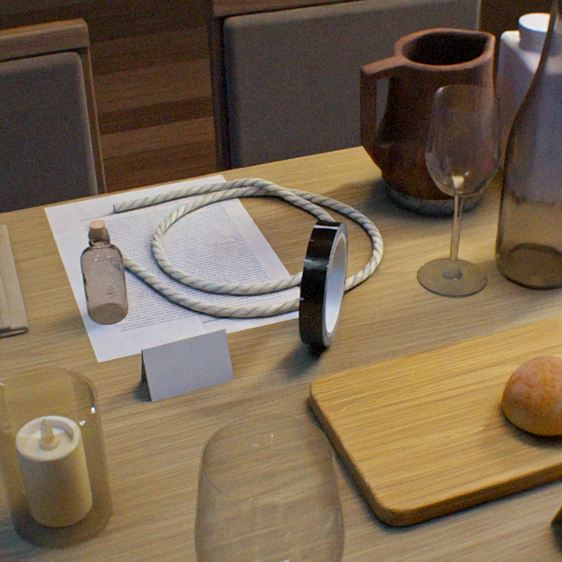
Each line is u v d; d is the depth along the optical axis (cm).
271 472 81.8
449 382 87.6
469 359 90.2
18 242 111.3
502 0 336.7
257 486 80.5
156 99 323.5
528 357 90.2
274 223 113.4
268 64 148.1
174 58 351.5
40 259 108.4
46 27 134.0
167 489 80.4
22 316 98.6
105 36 371.1
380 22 150.5
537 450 80.4
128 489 80.5
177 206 116.9
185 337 89.2
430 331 96.6
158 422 86.9
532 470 78.6
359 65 152.7
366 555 74.4
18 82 133.6
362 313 99.3
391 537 75.8
